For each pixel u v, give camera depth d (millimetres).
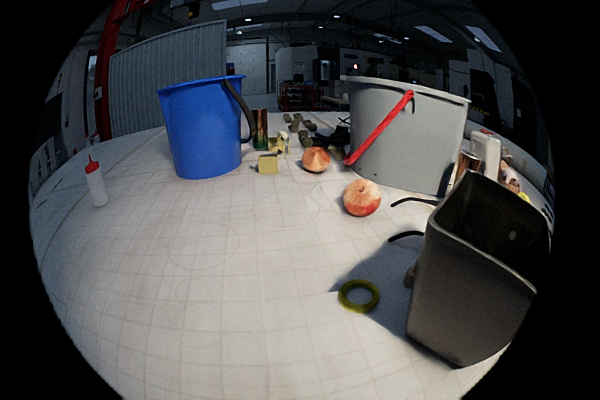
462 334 125
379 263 331
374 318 244
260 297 283
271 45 13171
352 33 13054
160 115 2681
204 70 2531
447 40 7443
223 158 611
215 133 564
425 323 166
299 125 1178
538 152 2071
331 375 180
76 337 119
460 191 217
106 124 2500
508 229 188
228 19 8537
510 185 483
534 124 1830
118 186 589
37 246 234
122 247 346
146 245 360
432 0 3791
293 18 9283
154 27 5245
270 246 375
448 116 403
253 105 8647
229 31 11251
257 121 765
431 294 149
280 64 7336
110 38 1778
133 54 2114
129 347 172
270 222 434
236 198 514
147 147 977
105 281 262
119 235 377
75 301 191
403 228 405
